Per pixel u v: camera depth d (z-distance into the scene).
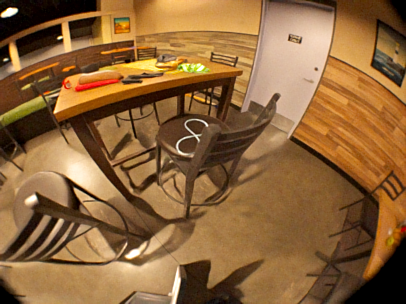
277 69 1.616
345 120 0.975
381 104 0.468
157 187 1.208
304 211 0.880
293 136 1.709
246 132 0.352
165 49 3.281
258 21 1.334
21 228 0.087
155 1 2.575
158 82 0.573
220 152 0.435
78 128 0.487
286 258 0.540
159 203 1.075
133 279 0.486
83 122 0.489
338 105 1.011
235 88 2.257
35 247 0.099
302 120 1.517
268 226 0.843
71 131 1.815
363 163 0.788
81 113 0.465
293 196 1.048
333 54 0.813
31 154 1.328
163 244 0.773
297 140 1.670
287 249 0.612
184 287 0.287
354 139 0.902
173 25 2.628
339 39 0.644
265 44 1.553
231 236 0.817
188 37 2.492
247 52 1.750
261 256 0.622
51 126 1.750
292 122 1.758
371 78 0.497
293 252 0.567
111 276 0.469
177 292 0.262
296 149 1.610
